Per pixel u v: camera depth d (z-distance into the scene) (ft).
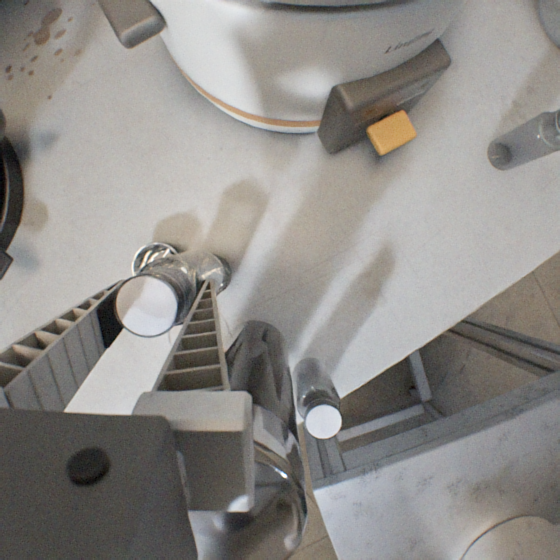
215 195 1.042
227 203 1.044
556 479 1.143
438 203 1.052
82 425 0.181
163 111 1.024
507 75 1.028
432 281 1.067
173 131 1.029
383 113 0.801
